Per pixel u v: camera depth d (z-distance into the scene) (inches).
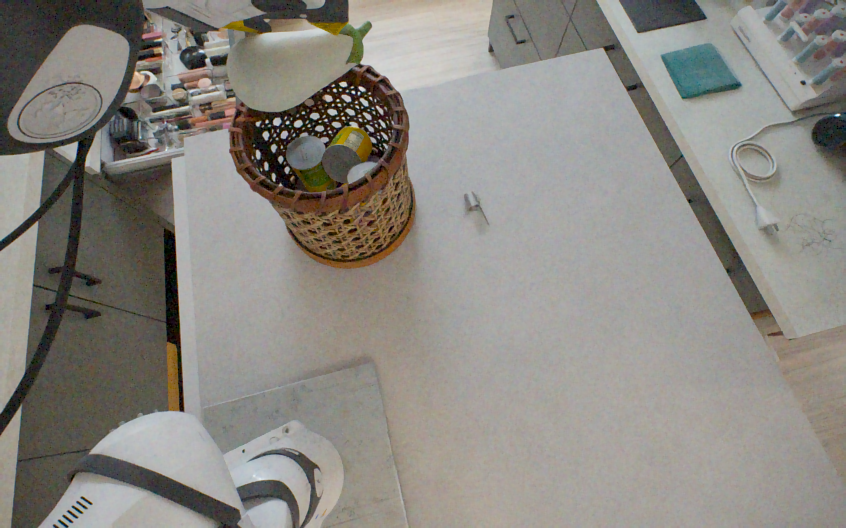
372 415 26.76
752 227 32.12
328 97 79.40
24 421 27.97
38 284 31.60
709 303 29.80
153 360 43.10
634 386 27.85
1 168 32.26
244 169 21.90
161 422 13.52
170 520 11.89
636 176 33.58
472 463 26.30
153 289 46.07
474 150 34.63
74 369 33.01
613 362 28.42
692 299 29.92
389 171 21.74
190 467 13.01
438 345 28.95
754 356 28.46
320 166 28.62
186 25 9.51
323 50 16.24
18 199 31.27
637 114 35.76
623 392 27.72
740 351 28.59
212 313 29.93
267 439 25.99
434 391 27.87
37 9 5.76
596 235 31.78
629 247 31.40
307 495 19.94
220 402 27.77
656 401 27.50
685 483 25.78
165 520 11.83
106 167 42.16
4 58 5.86
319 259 30.05
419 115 35.96
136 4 7.20
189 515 12.21
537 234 31.86
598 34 45.06
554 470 26.11
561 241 31.63
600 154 34.36
